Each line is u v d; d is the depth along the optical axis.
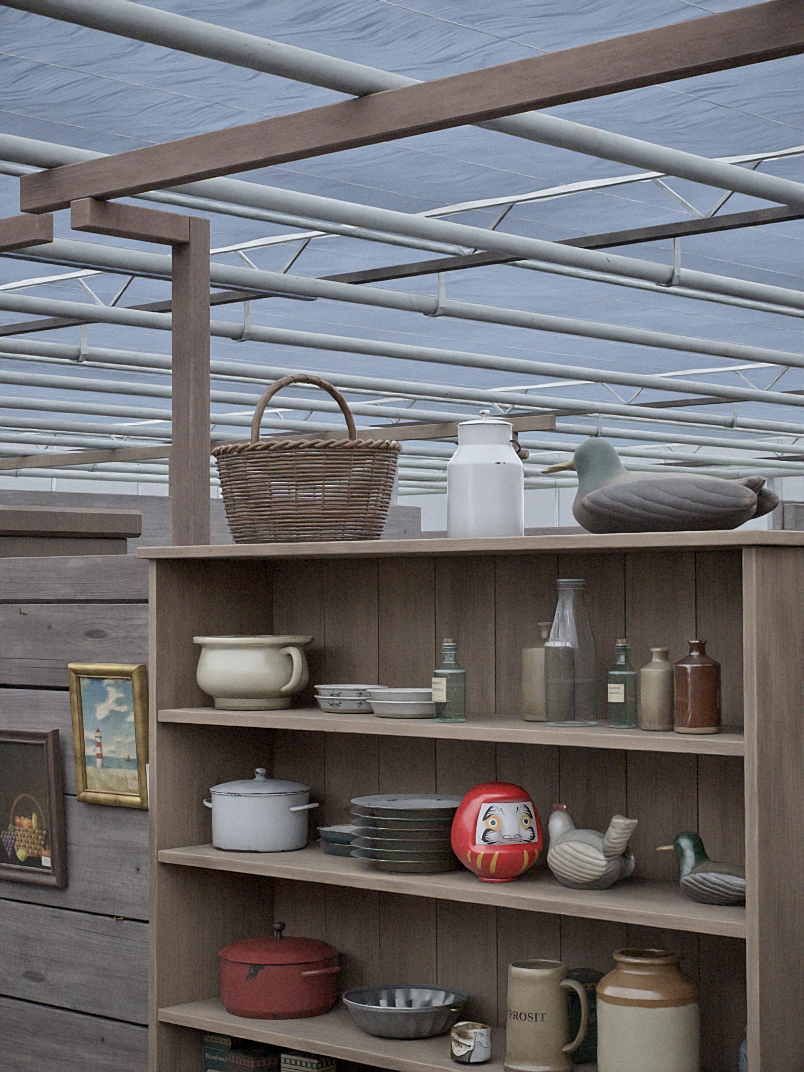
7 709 4.288
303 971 3.399
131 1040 3.994
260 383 10.026
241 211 5.580
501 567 3.346
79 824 4.119
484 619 3.369
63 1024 4.139
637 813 3.152
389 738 3.510
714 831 3.056
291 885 3.666
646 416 9.417
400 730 3.122
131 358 7.155
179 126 4.741
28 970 4.221
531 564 3.304
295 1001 3.392
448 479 3.179
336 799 3.593
